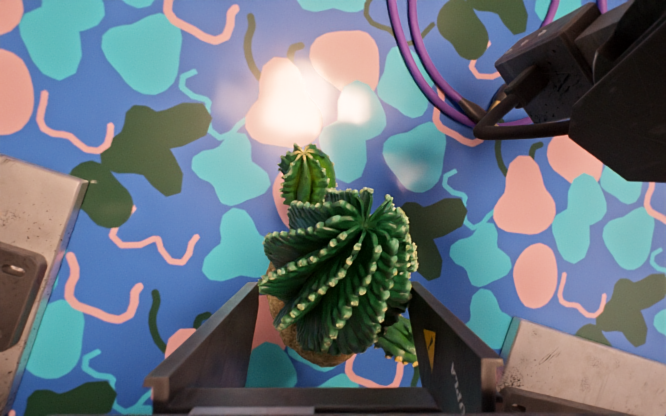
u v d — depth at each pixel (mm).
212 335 89
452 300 331
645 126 102
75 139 276
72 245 280
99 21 274
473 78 322
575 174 343
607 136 114
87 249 281
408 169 317
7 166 258
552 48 149
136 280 288
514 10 324
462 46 319
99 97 277
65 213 266
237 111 293
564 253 346
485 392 72
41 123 272
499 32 323
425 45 313
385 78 310
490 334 339
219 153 292
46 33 269
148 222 287
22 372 276
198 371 80
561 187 341
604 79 102
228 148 293
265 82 295
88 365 286
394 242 92
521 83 158
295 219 153
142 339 291
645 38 92
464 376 82
